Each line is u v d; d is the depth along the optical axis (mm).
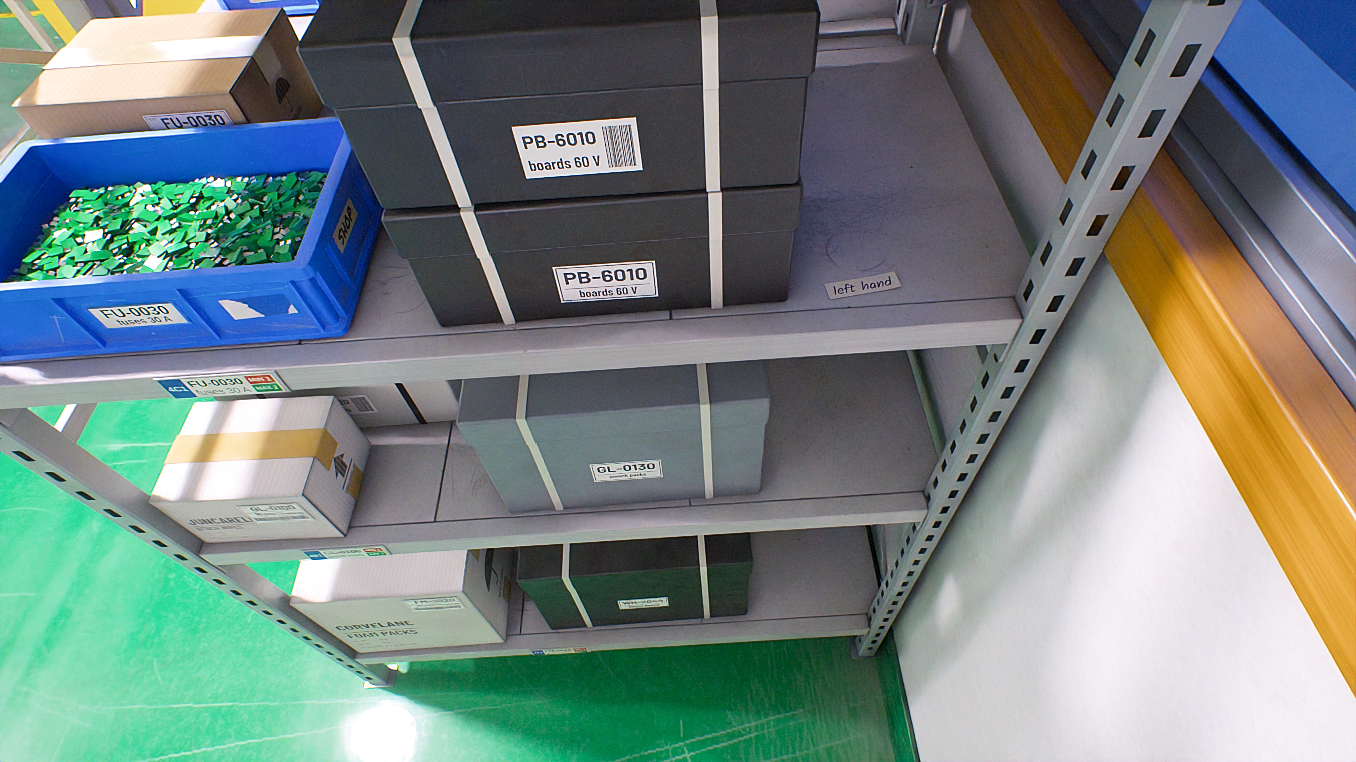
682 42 517
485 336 750
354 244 802
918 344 752
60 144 820
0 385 744
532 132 576
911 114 944
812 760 1561
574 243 667
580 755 1591
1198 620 586
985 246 792
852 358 1252
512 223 644
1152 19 506
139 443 2157
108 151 830
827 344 746
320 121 816
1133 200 600
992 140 914
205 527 1057
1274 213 528
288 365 740
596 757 1587
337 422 1086
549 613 1472
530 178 612
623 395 908
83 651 1787
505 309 739
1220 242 549
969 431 897
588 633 1550
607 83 541
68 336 742
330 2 546
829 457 1137
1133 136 552
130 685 1732
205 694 1710
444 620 1415
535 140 582
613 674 1690
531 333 749
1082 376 738
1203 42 493
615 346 735
